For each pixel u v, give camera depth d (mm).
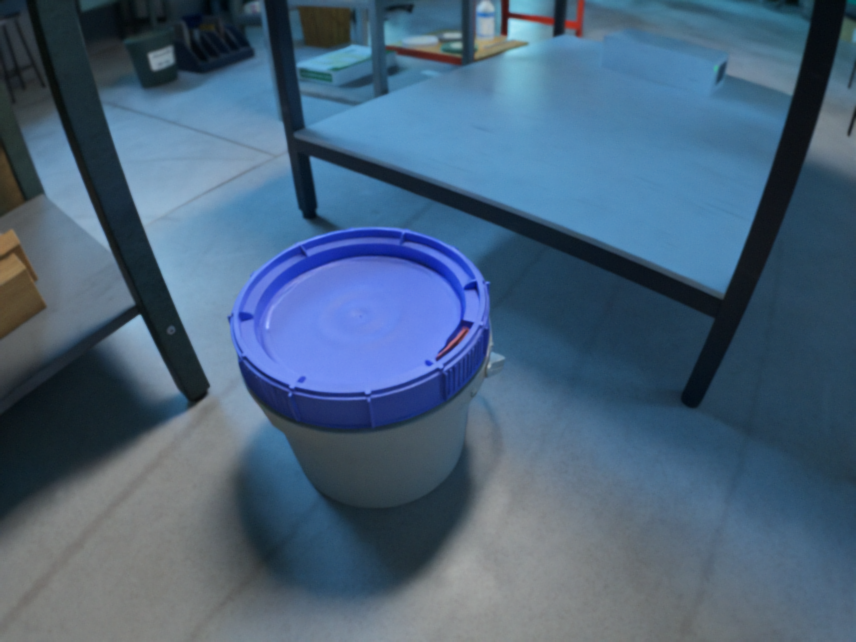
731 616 551
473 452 762
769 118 1193
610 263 762
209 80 2291
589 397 830
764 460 718
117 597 586
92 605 573
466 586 613
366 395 499
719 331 694
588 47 1648
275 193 1364
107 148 548
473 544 655
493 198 847
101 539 648
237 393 854
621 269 755
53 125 2074
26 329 687
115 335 968
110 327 697
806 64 439
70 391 857
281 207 1306
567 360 892
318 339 600
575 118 1120
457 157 966
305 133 1086
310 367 568
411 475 649
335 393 500
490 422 801
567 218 799
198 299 1042
